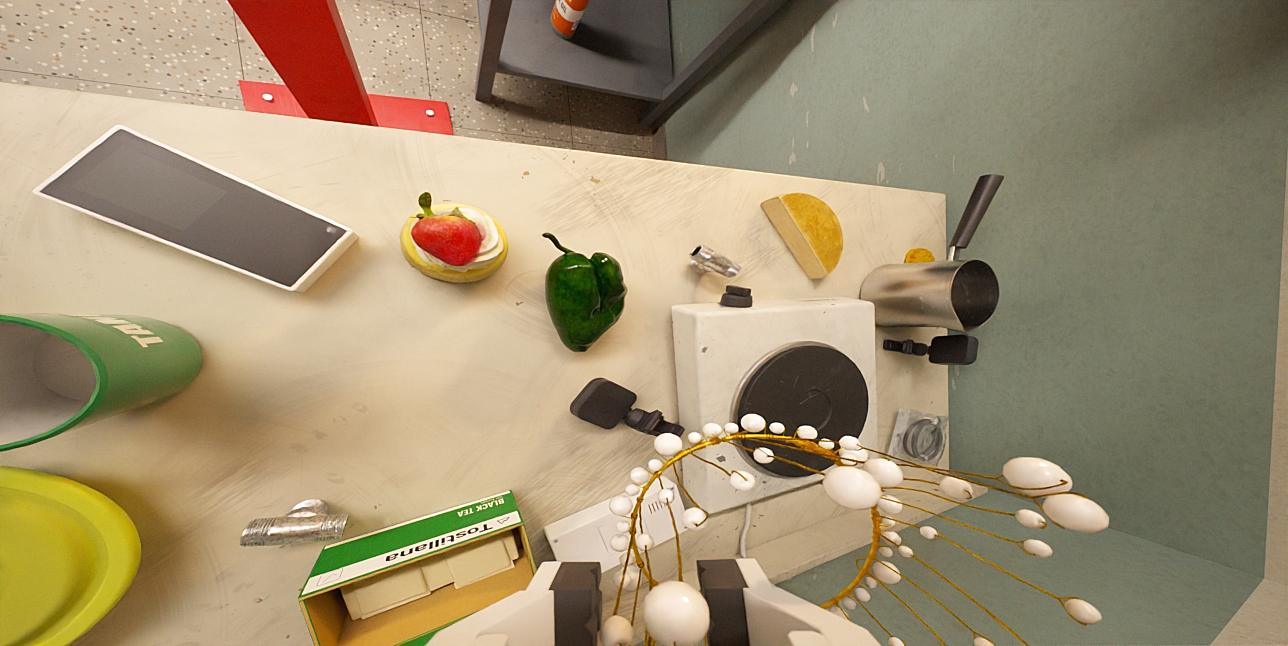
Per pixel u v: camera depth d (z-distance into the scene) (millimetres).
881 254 556
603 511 380
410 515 328
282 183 285
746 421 168
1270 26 378
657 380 418
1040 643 349
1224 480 427
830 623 71
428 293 327
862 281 542
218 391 276
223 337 276
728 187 445
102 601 234
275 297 287
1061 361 531
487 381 349
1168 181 440
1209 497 437
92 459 253
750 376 389
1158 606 383
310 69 592
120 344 205
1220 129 408
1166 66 433
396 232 316
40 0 819
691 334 376
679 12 1197
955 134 610
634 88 1171
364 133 304
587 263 317
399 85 1084
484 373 347
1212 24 405
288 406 292
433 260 284
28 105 236
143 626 266
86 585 232
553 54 1071
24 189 237
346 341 305
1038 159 531
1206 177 418
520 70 1038
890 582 161
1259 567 414
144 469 263
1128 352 478
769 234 472
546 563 101
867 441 472
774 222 468
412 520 326
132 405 220
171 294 264
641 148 1386
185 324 268
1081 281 507
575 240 376
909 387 595
